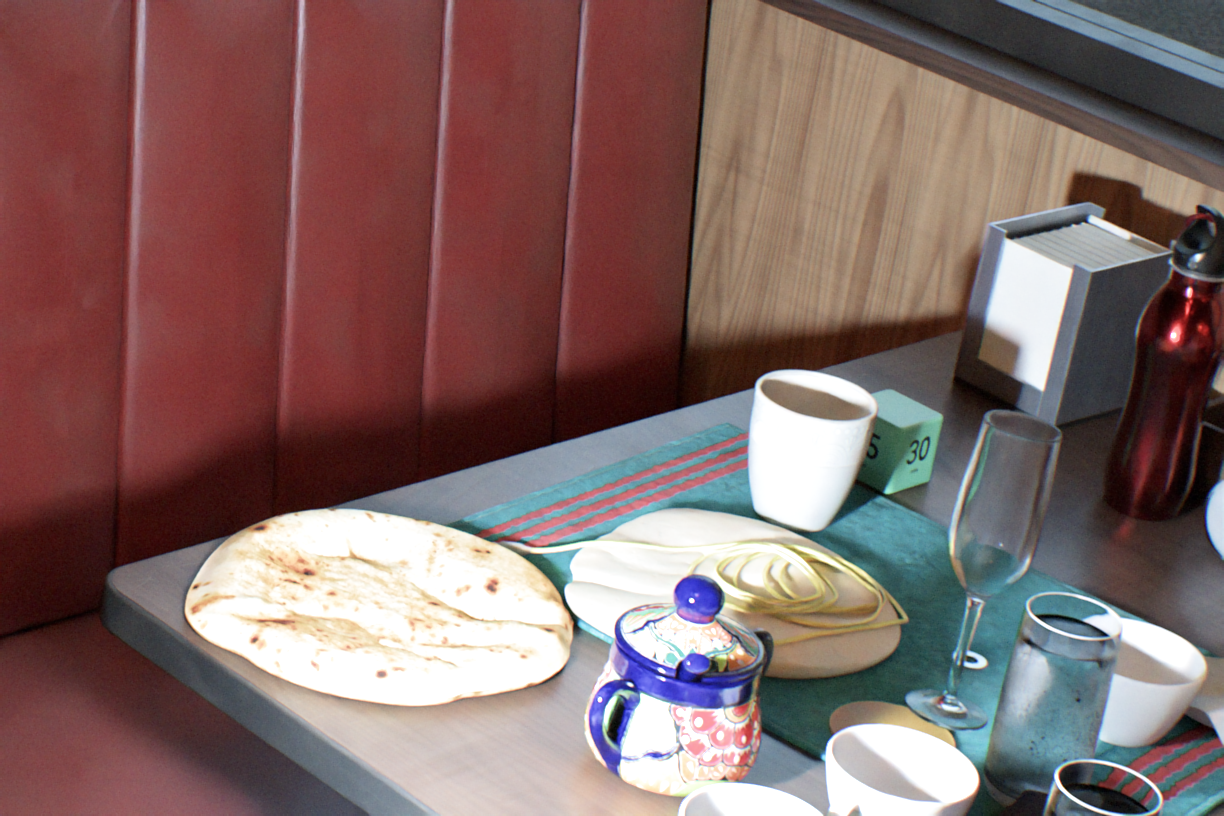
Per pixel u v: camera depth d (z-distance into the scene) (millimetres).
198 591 2268
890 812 2032
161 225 2804
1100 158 2965
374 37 2913
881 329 3182
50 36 2668
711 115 3304
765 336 3294
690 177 3276
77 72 2692
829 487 2474
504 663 2212
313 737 2137
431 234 3054
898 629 2345
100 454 2815
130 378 2832
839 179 3193
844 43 3164
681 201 3264
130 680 2747
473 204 3058
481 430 3132
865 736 2111
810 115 3209
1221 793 2208
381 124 2944
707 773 2098
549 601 2297
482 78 3026
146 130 2775
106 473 2830
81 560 2822
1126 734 2235
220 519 2922
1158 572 2528
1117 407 2806
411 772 2102
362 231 2959
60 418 2765
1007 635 2385
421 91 2976
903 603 2411
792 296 3260
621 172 3185
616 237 3203
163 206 2800
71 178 2713
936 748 2106
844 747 2102
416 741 2140
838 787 2056
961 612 2410
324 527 2357
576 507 2489
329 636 2217
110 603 2281
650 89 3183
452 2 2994
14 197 2680
